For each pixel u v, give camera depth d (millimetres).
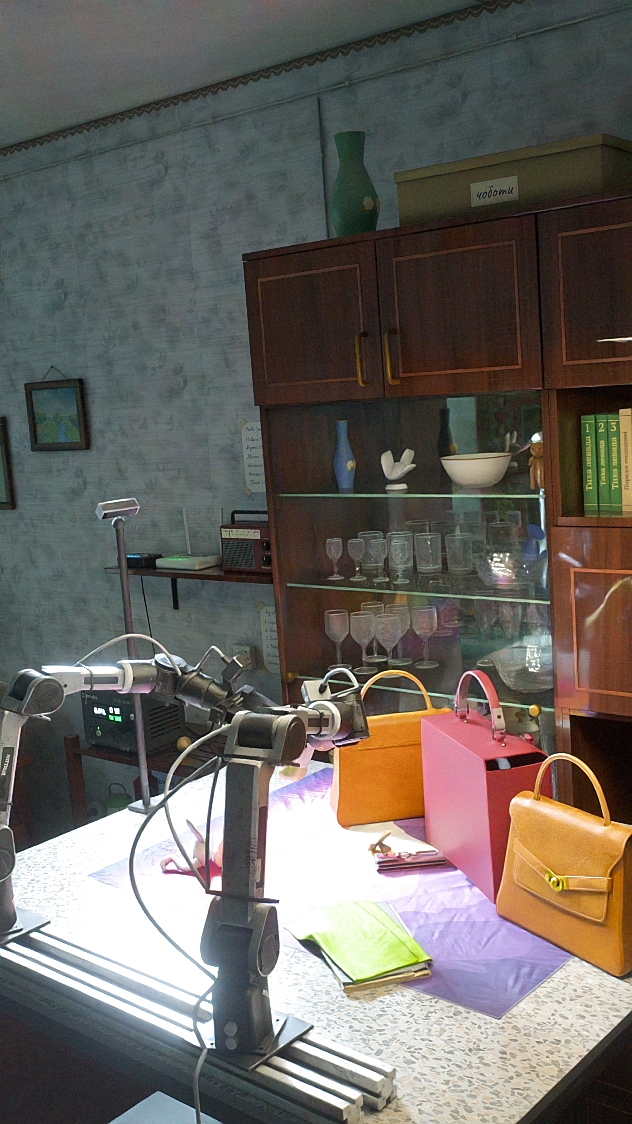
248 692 2139
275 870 2250
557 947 1872
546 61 2764
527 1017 1679
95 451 4001
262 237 3390
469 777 2080
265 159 3337
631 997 1711
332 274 2703
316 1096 1462
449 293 2517
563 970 1801
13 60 3030
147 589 3948
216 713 2048
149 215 3660
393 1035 1658
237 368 3533
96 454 4000
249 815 1578
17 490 4309
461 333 2514
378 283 2627
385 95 3055
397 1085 1540
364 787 2447
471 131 2916
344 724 1798
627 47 2639
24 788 4588
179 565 3573
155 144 3596
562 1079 1532
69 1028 1797
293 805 2589
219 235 3492
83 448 4008
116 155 3709
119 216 3744
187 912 2098
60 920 2104
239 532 3418
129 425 3873
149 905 2139
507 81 2834
